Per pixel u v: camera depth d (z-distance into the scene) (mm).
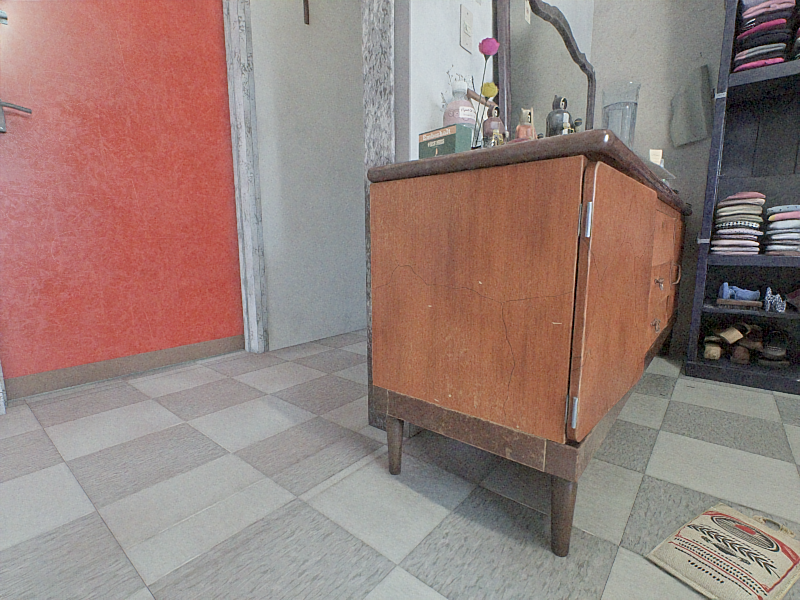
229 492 901
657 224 1163
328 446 1104
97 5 1488
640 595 636
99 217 1554
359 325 2595
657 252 1190
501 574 677
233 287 2010
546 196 620
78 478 955
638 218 788
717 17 1798
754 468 994
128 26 1568
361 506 852
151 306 1727
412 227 796
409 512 833
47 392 1508
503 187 663
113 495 890
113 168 1574
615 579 666
